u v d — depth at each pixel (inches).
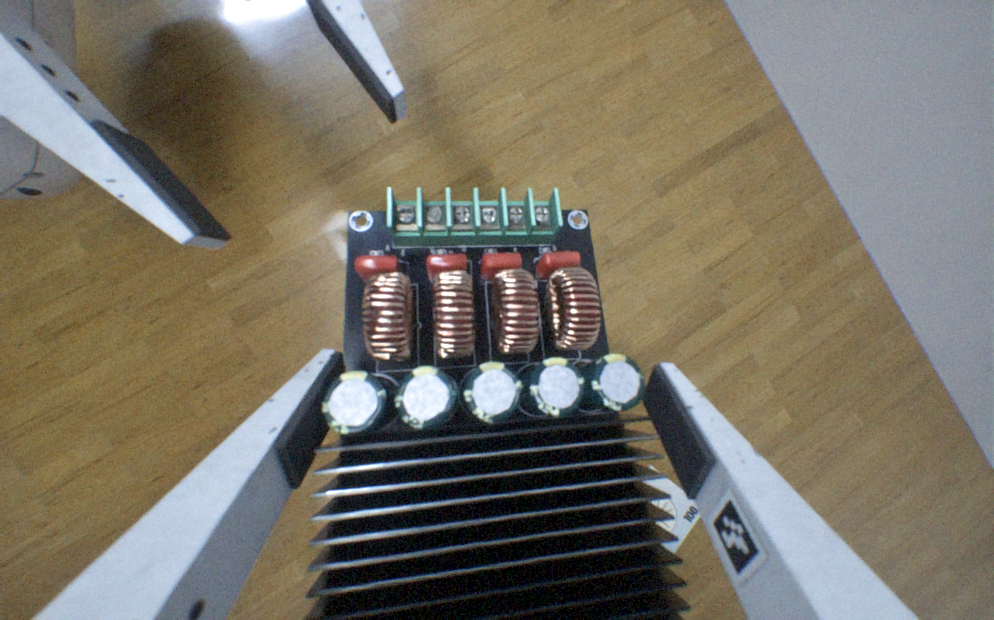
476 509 3.67
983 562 14.78
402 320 3.81
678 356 13.53
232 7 12.08
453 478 3.43
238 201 11.96
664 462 13.38
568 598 3.34
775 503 2.66
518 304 4.02
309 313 12.13
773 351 13.97
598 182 13.35
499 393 3.78
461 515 3.52
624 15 13.61
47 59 3.39
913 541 14.45
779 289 14.06
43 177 6.73
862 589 2.20
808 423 14.06
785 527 2.51
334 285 12.24
